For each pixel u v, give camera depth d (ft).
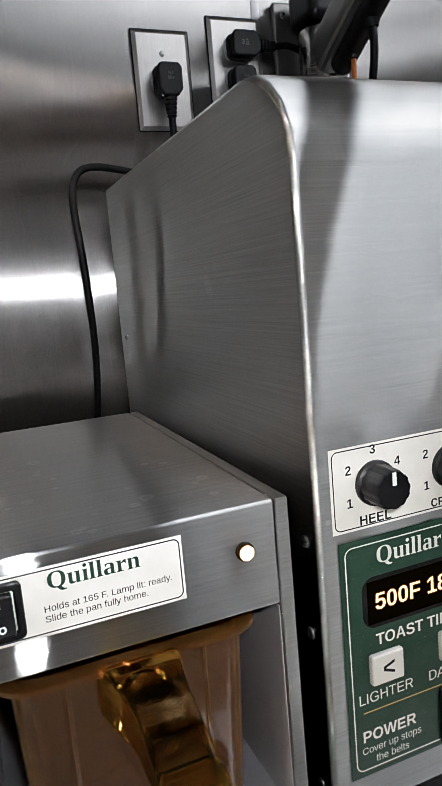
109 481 1.375
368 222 1.184
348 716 1.293
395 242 1.211
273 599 1.196
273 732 1.331
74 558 1.043
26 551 1.026
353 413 1.218
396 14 2.871
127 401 2.598
